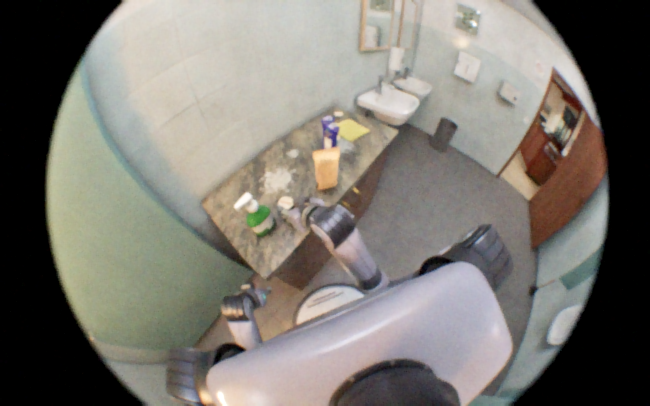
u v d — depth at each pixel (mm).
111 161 184
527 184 1796
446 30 1096
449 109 1859
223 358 107
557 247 655
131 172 262
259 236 507
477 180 1798
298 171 666
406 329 88
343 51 757
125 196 252
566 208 574
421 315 93
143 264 340
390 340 84
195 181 525
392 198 1632
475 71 1180
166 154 381
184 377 62
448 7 809
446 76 1570
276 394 57
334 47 692
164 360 493
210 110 443
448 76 1551
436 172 1855
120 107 173
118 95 149
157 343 361
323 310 856
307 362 77
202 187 564
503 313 789
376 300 122
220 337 851
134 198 283
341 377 69
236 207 376
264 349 90
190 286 589
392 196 1646
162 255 420
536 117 879
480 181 1789
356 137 789
